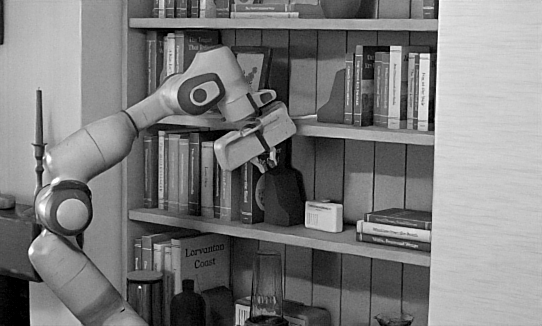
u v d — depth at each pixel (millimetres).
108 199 3138
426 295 2846
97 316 2540
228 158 2597
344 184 2978
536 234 1948
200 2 3009
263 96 2602
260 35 3115
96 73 3063
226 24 2886
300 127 2764
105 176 3122
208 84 2526
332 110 2816
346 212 2981
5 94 3225
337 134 2696
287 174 3001
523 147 1951
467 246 2035
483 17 1979
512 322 1990
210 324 3134
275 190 2952
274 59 3091
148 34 3145
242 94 2571
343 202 2991
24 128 3183
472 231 2027
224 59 2550
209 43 3155
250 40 3139
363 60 2697
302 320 2829
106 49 3085
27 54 3150
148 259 3157
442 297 2077
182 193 3097
